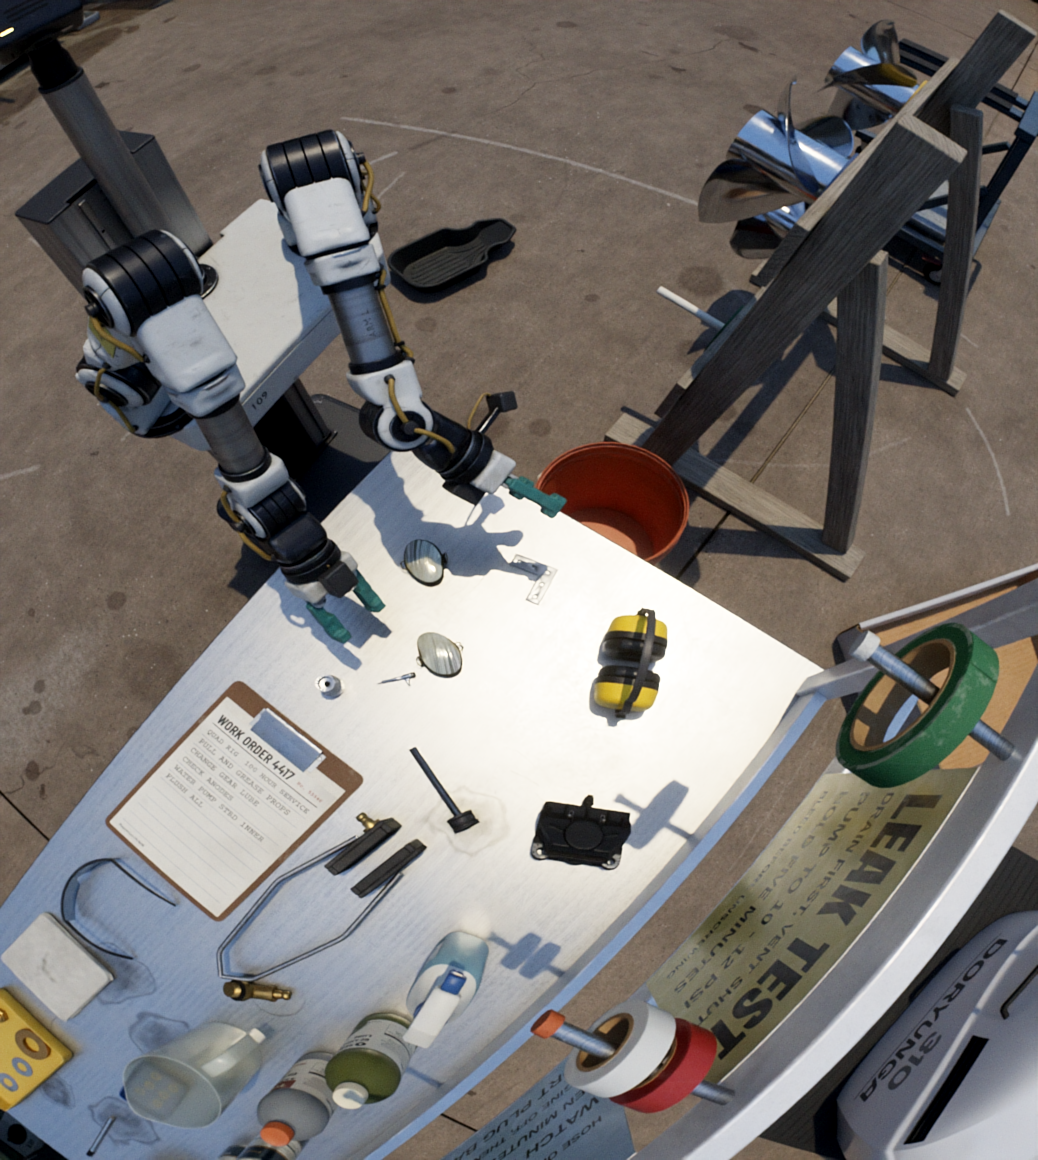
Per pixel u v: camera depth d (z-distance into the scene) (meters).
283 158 0.616
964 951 1.485
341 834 0.957
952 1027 1.235
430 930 0.913
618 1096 0.310
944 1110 0.999
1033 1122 0.826
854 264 0.921
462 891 0.928
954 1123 0.940
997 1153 0.840
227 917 0.924
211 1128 0.809
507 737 0.987
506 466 0.831
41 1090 0.819
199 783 0.978
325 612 0.893
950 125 1.161
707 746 0.971
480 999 0.879
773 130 0.950
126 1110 0.815
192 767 0.985
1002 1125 0.858
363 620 1.043
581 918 0.910
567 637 1.023
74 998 0.866
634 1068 0.295
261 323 0.951
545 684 1.006
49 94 0.540
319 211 0.645
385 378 0.738
